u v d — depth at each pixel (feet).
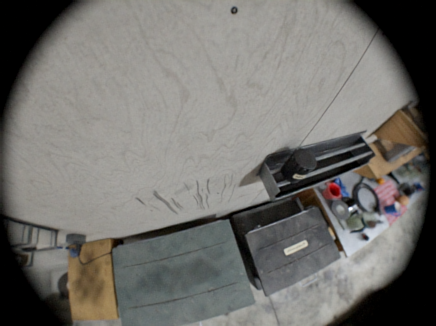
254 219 3.607
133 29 0.397
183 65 0.561
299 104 0.956
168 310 2.247
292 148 1.544
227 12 0.426
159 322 2.131
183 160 1.166
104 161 0.902
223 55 0.567
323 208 3.232
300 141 1.453
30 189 0.856
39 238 1.394
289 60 0.647
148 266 2.621
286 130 1.202
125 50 0.445
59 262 2.607
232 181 1.884
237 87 0.726
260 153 1.433
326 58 0.665
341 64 0.713
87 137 0.702
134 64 0.498
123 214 1.849
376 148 2.320
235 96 0.773
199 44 0.506
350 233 2.756
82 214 1.506
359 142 1.881
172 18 0.405
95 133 0.701
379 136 1.843
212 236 2.926
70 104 0.525
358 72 0.786
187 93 0.682
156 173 1.217
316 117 1.148
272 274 2.556
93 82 0.495
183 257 2.725
